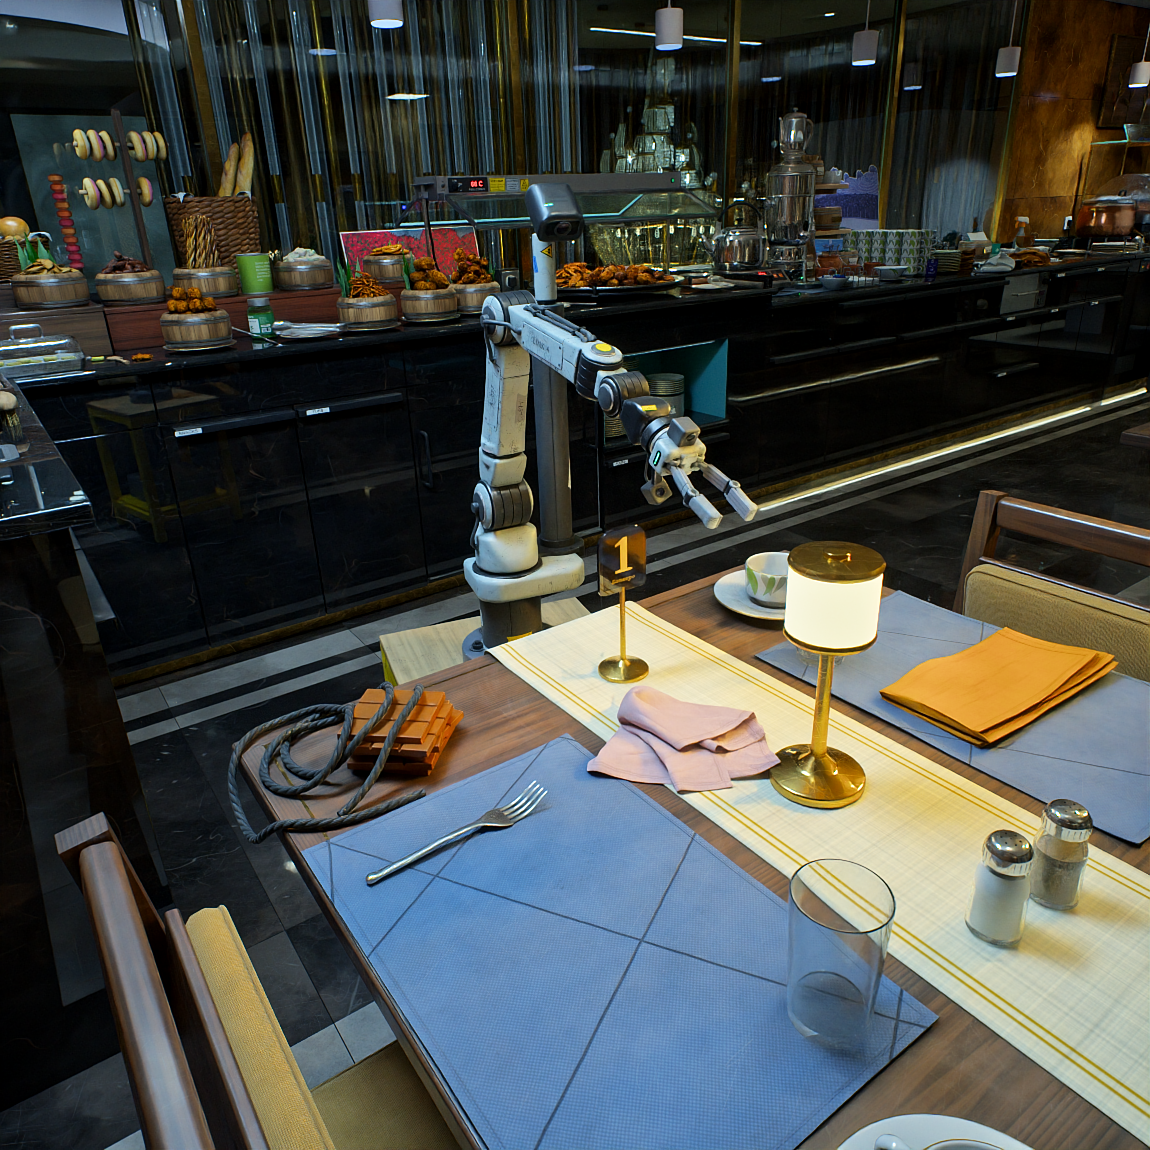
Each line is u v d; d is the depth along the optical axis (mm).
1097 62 5824
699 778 858
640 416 934
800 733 933
